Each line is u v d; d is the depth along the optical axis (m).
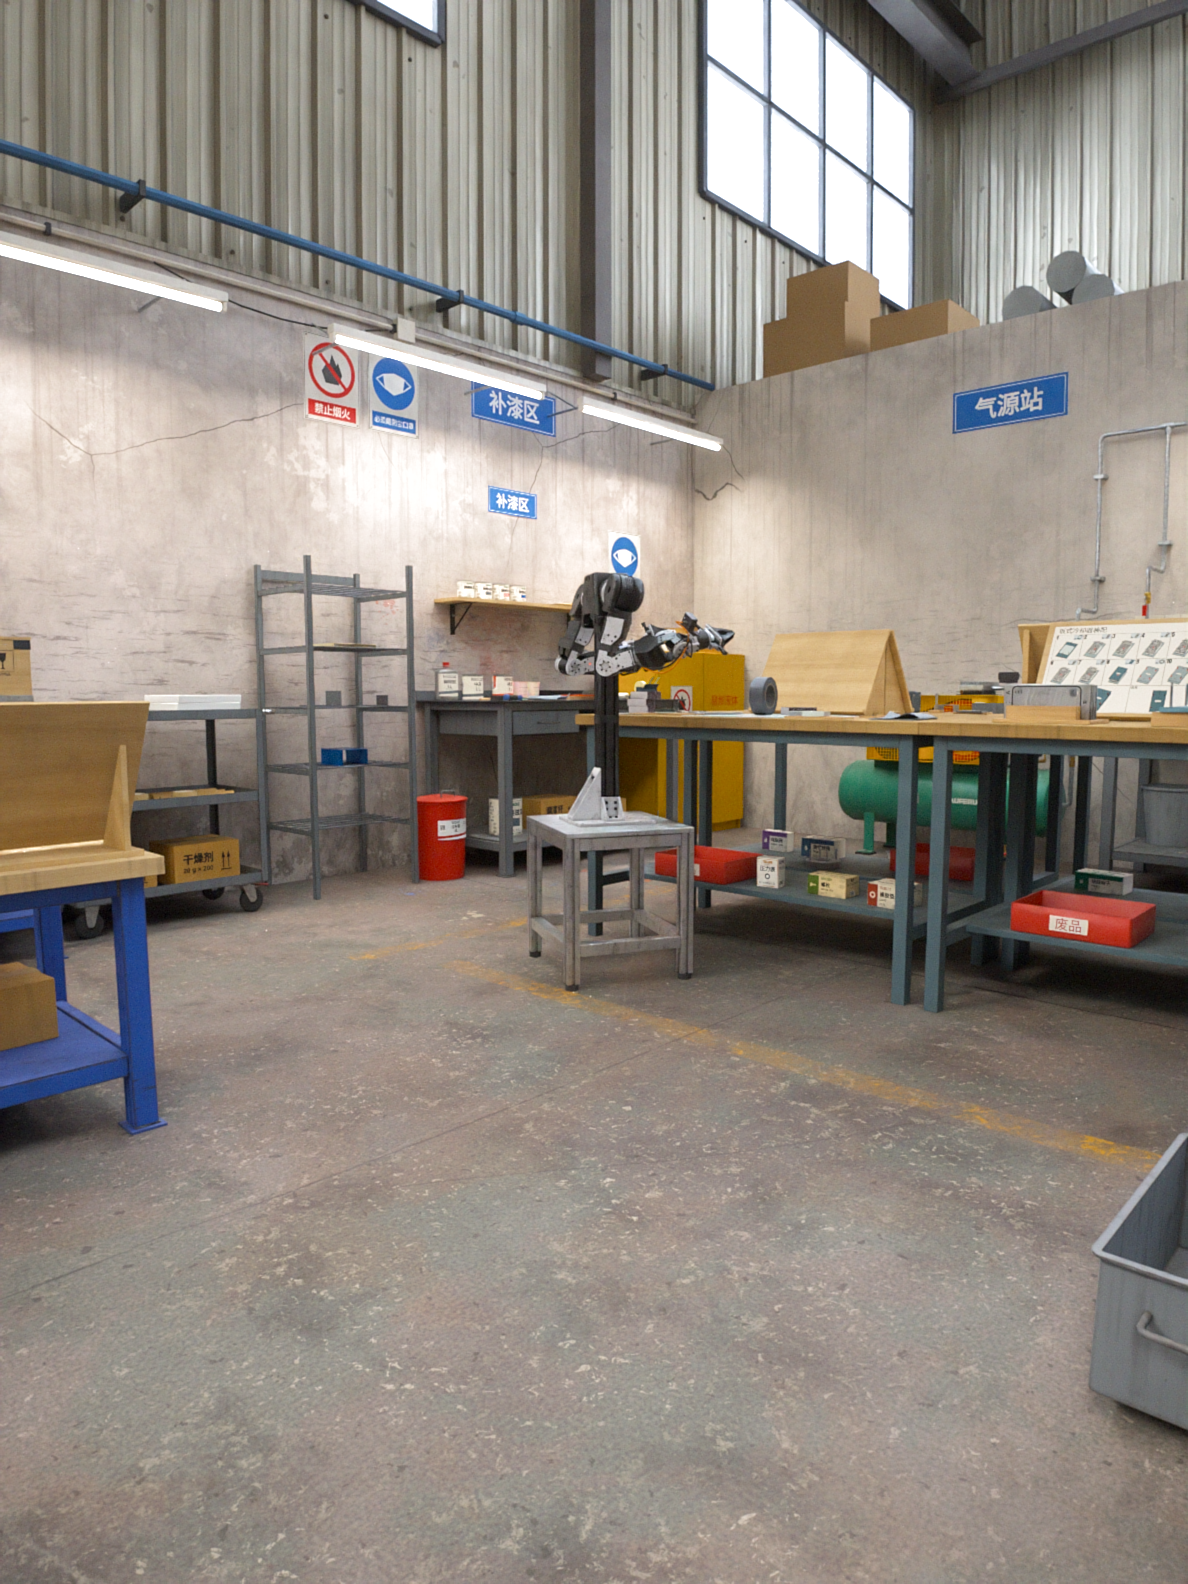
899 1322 1.376
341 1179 1.799
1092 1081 2.236
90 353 3.840
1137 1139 1.936
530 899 3.306
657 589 6.426
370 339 4.255
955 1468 1.102
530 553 5.612
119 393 3.935
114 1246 1.562
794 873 3.652
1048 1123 2.019
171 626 4.170
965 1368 1.275
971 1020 2.671
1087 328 4.875
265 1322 1.376
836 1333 1.354
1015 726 2.497
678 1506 1.055
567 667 3.204
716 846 5.733
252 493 4.387
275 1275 1.492
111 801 1.971
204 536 4.243
